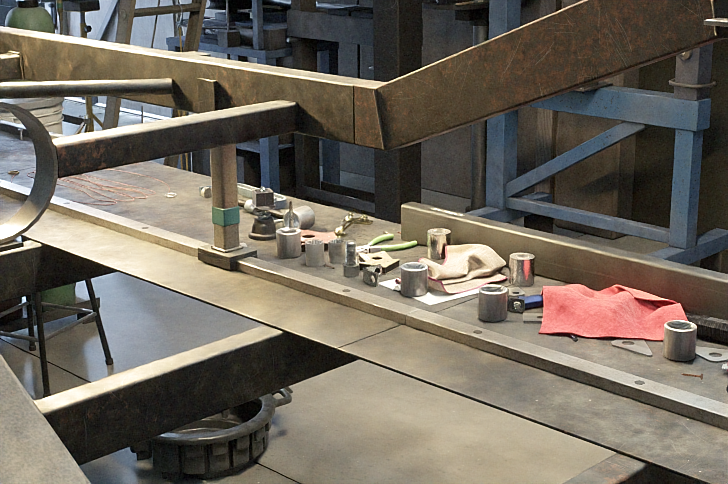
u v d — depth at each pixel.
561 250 2.274
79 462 1.830
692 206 5.054
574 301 2.072
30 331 4.649
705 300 2.081
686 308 2.110
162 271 2.382
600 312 2.039
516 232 2.343
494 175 5.708
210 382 1.981
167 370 1.919
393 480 3.654
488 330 1.999
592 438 1.658
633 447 1.631
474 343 1.977
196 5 5.880
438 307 2.165
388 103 1.995
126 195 2.955
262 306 2.181
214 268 2.396
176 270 2.387
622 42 1.663
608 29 1.674
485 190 6.086
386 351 1.968
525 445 3.868
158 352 4.654
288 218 2.641
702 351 1.945
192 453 3.593
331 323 2.094
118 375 1.900
